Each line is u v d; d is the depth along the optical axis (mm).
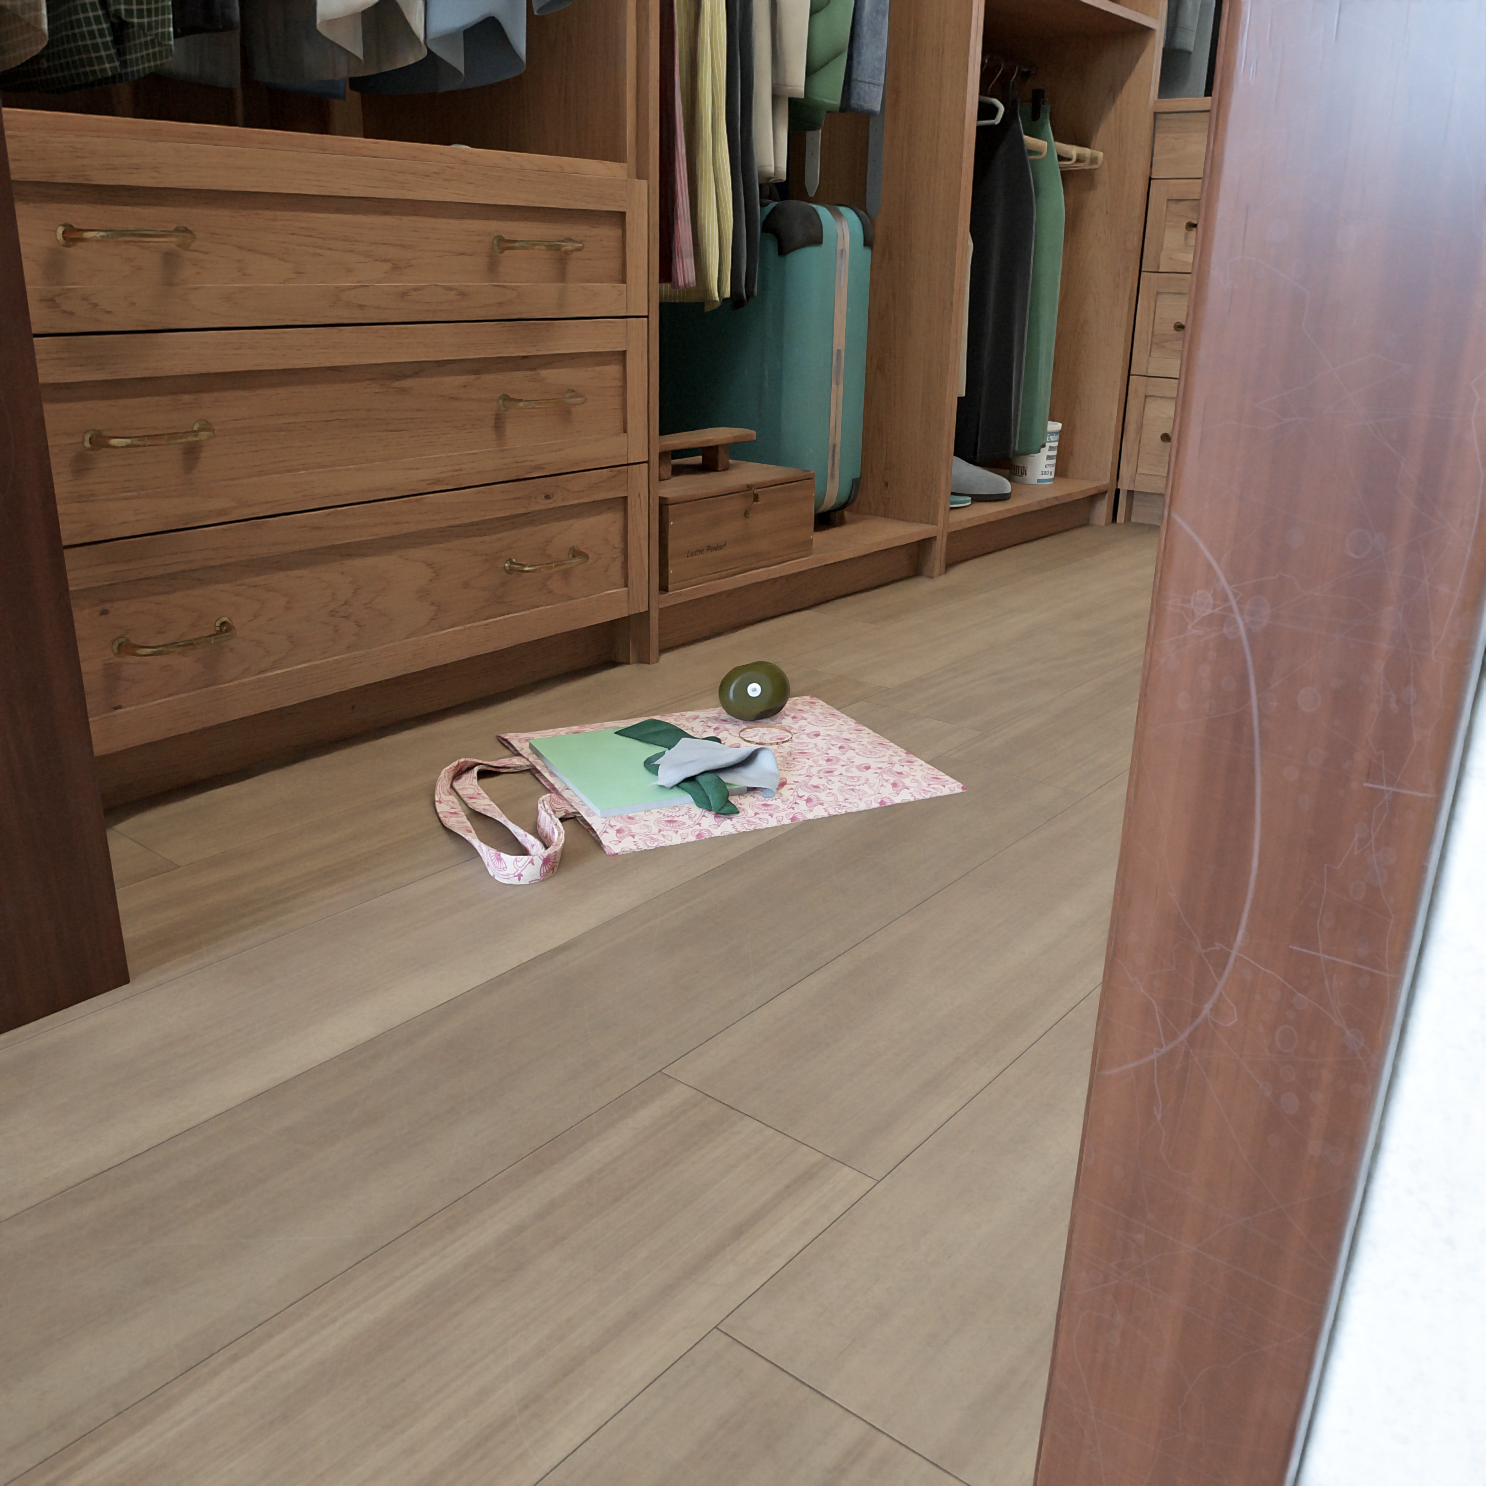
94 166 1164
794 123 2132
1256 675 256
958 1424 668
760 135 1957
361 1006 1030
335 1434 652
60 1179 826
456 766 1455
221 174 1256
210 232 1269
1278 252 234
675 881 1251
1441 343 221
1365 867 252
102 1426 651
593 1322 728
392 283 1441
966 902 1224
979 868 1293
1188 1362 306
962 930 1172
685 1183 842
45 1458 632
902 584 2430
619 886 1239
